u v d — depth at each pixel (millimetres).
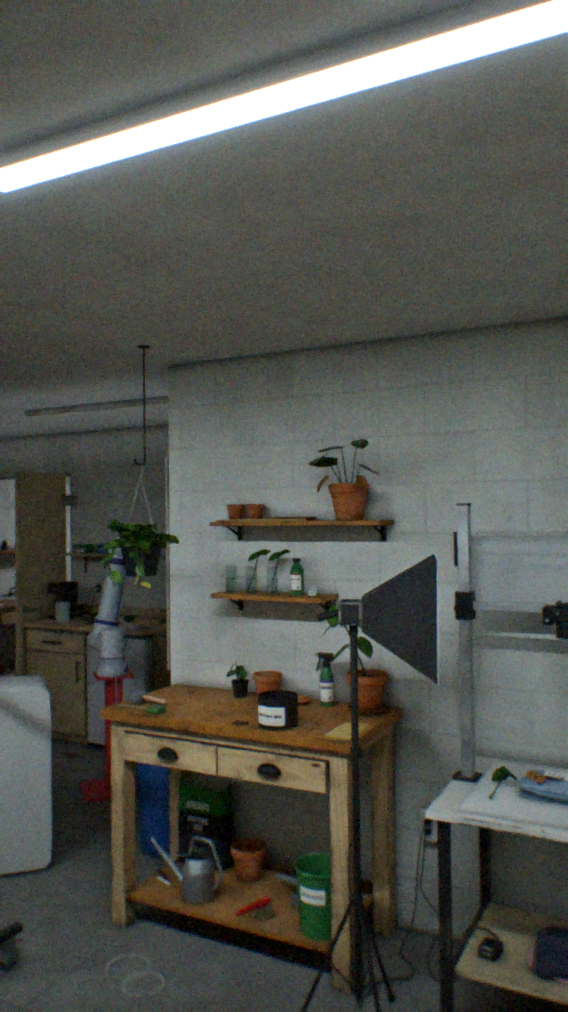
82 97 1366
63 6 1123
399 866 3218
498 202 1849
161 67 1278
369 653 2987
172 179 1702
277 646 3496
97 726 5733
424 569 2394
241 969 2919
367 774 3288
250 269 2326
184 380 3751
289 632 3469
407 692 3211
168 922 3265
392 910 3156
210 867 3170
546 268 2352
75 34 1189
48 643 5981
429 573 2383
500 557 2872
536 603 2711
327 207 1866
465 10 1124
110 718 3242
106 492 6465
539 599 2807
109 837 4144
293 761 2857
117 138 1427
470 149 1579
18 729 3736
